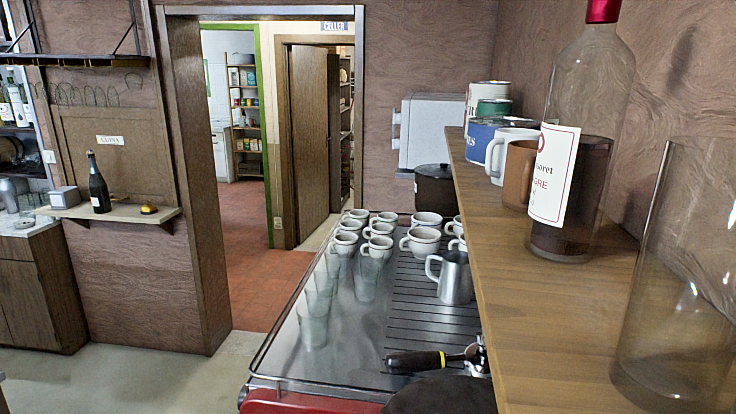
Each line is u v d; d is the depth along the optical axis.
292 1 1.888
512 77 1.368
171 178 2.248
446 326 0.766
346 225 1.130
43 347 2.579
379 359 0.678
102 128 2.230
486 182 0.752
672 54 0.468
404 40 1.872
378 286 0.899
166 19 1.995
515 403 0.261
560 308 0.365
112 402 2.306
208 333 2.605
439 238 1.001
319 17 1.982
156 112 2.144
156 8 1.975
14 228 2.352
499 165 0.718
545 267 0.439
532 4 1.155
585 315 0.355
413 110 1.488
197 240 2.404
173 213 2.249
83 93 2.196
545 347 0.314
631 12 0.571
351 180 6.726
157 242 2.444
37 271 2.380
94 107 2.187
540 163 0.441
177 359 2.645
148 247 2.465
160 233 2.419
